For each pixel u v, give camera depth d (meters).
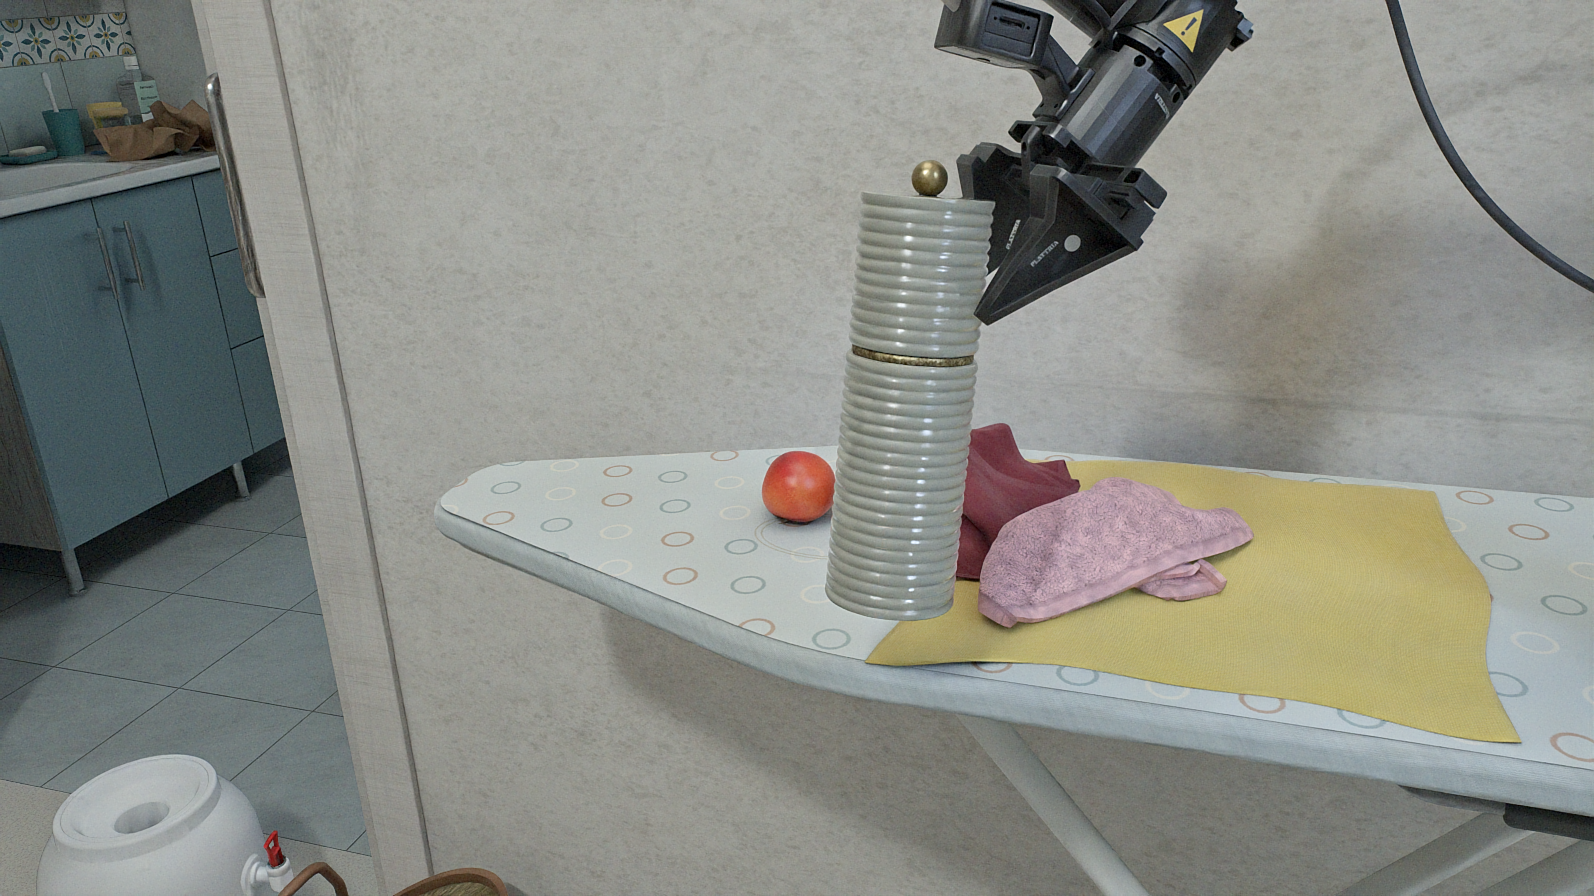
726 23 1.027
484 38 1.102
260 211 1.237
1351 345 0.964
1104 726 0.694
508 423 1.251
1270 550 0.850
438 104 1.141
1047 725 0.708
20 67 2.915
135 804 1.635
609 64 1.074
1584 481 0.948
